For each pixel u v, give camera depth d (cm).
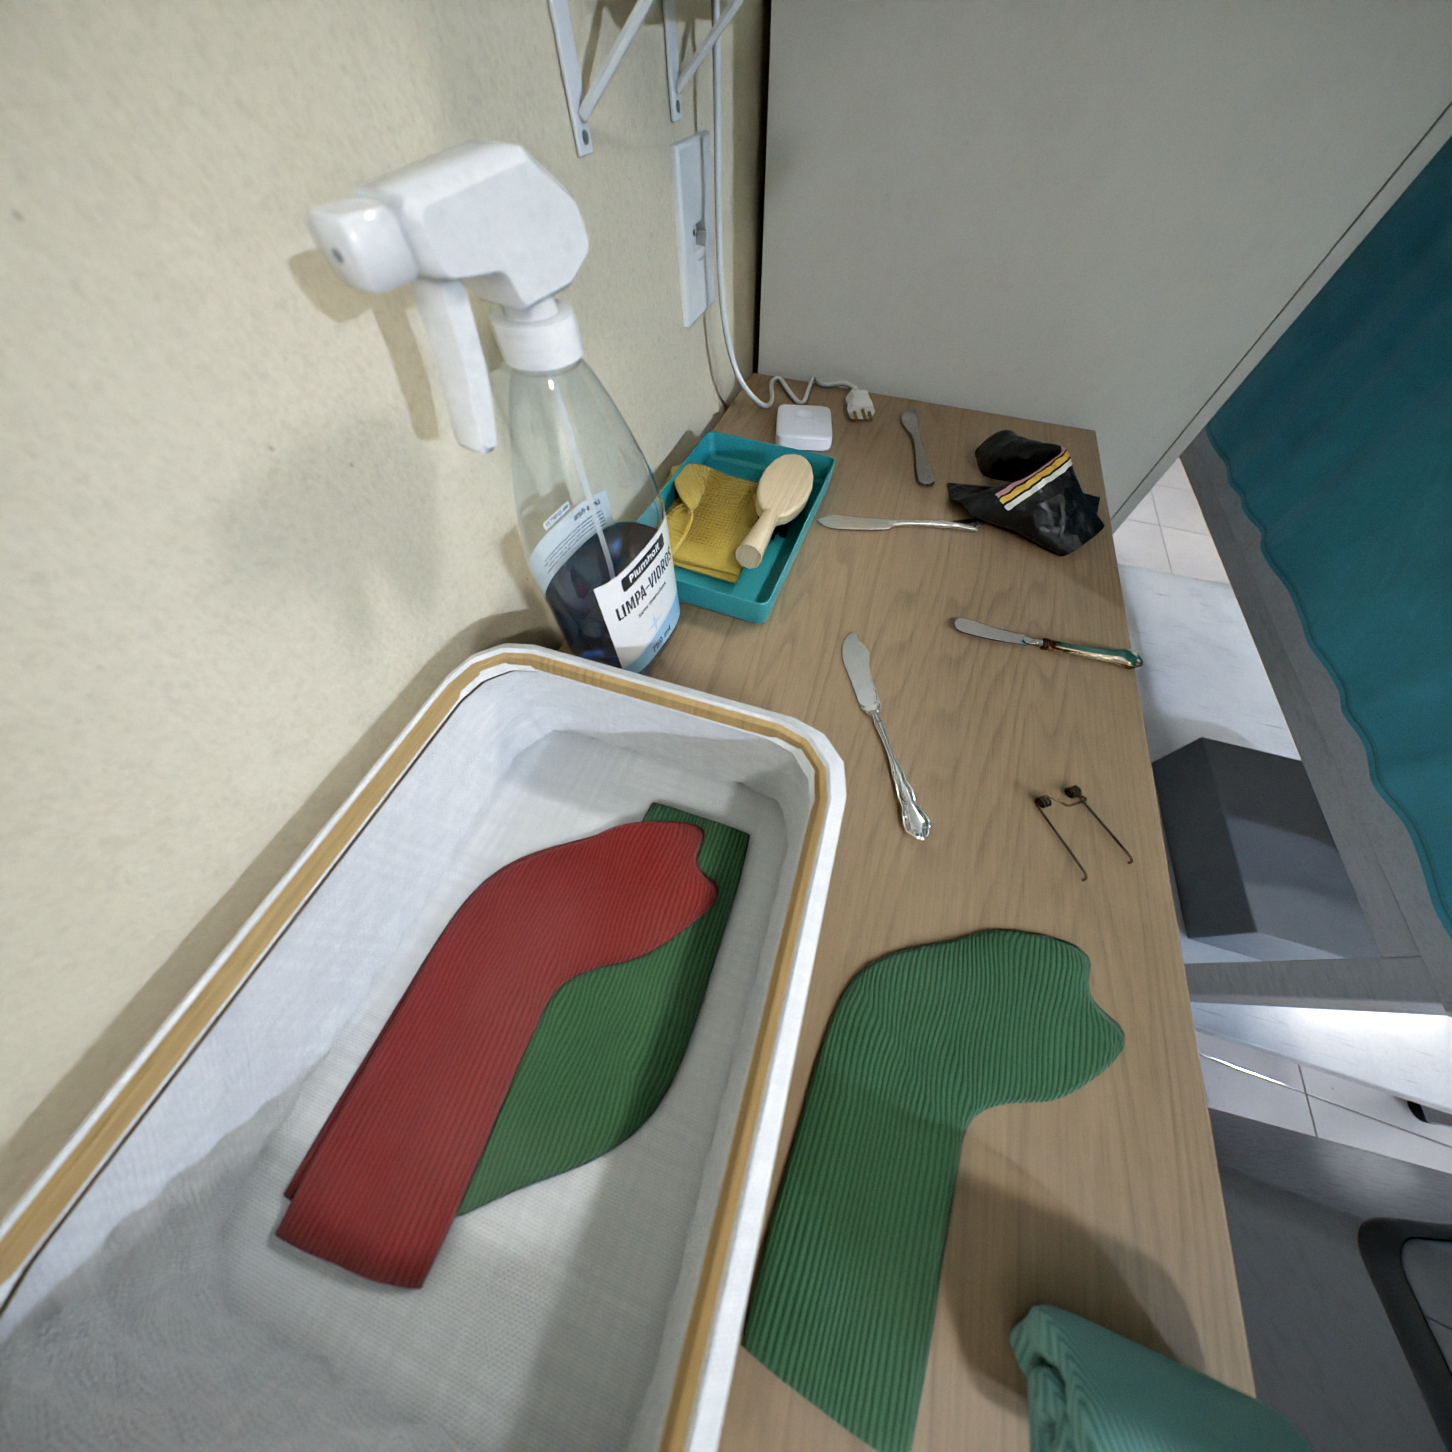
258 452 17.5
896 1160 21.0
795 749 24.1
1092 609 40.6
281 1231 18.8
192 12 13.4
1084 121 41.1
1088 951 26.1
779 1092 16.4
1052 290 50.3
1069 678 36.5
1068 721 34.3
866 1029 23.7
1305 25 34.7
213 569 17.2
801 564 43.3
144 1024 19.1
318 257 17.6
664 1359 16.6
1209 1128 22.1
